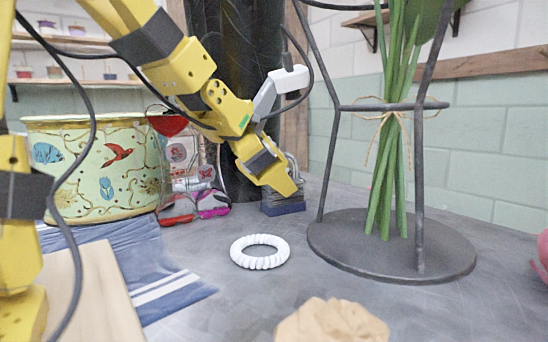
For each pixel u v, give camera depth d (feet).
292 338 0.431
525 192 3.755
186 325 0.585
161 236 0.989
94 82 5.564
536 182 3.649
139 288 0.704
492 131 3.971
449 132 4.442
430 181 4.791
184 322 0.594
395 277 0.692
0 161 0.471
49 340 0.373
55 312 0.577
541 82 3.488
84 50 5.816
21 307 0.522
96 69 5.971
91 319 0.554
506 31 3.705
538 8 3.423
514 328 0.549
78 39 5.331
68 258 0.789
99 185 1.084
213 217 1.158
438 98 4.515
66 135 1.026
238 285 0.711
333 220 1.030
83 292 0.638
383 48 0.816
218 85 0.799
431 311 0.601
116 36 0.712
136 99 6.459
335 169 6.629
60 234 1.036
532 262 0.671
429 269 0.715
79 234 1.031
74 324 0.543
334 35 6.127
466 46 4.101
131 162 1.132
